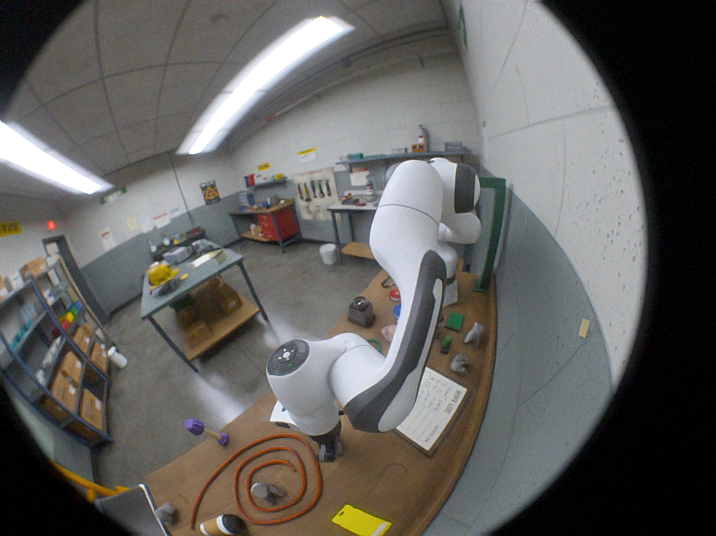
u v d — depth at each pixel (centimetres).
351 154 216.2
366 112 191.2
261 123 303.3
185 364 155.6
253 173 403.7
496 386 23.7
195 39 73.2
